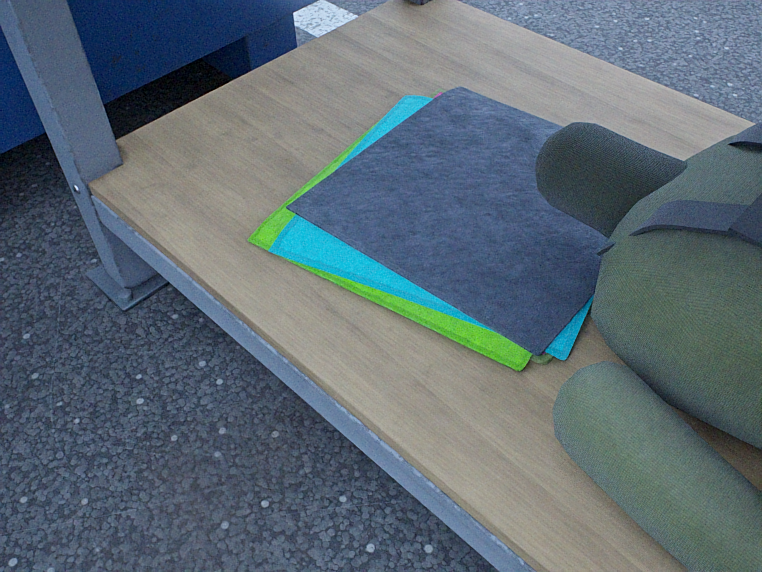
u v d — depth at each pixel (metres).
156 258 0.594
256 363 0.667
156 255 0.589
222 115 0.687
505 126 0.648
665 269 0.405
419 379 0.480
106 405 0.641
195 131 0.671
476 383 0.477
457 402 0.467
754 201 0.399
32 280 0.745
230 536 0.558
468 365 0.487
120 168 0.638
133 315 0.710
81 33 0.734
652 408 0.384
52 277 0.747
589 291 0.517
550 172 0.503
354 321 0.515
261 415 0.630
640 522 0.383
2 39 0.682
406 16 0.805
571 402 0.394
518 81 0.713
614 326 0.434
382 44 0.766
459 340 0.495
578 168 0.490
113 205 0.606
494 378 0.479
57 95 0.566
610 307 0.433
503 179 0.600
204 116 0.687
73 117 0.585
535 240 0.551
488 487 0.427
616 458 0.378
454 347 0.497
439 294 0.517
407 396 0.471
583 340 0.498
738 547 0.348
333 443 0.609
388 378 0.481
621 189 0.473
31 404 0.644
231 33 0.865
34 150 0.892
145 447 0.612
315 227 0.570
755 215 0.392
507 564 0.424
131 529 0.564
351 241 0.555
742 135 0.475
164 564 0.545
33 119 0.744
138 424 0.627
